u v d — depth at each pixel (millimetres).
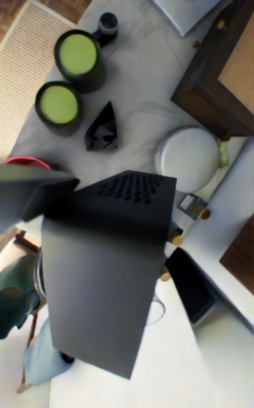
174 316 427
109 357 56
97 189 68
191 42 360
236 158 494
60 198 53
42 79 1027
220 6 342
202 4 325
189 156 366
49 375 576
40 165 376
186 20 332
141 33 338
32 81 1020
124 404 396
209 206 506
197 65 323
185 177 379
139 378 410
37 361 656
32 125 356
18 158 287
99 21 282
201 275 54
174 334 400
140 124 397
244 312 296
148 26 336
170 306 455
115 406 414
